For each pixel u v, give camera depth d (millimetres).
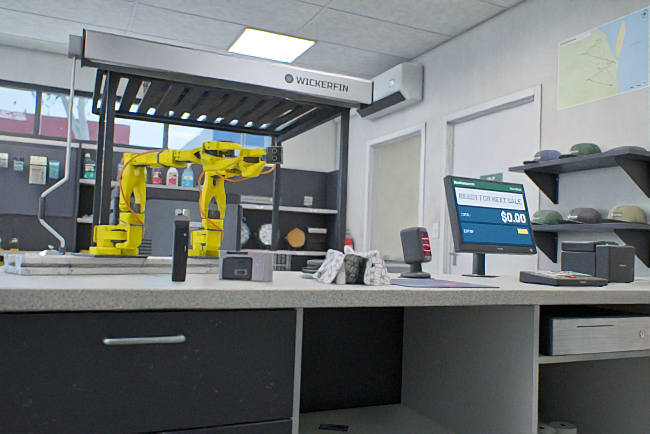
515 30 3729
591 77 3147
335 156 6222
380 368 1916
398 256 6253
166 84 2940
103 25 4369
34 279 1094
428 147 4581
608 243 1930
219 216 1539
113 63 2635
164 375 1013
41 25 4418
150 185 5024
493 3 3726
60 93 5118
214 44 4695
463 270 4159
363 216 5546
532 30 3587
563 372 1934
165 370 1014
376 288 1203
